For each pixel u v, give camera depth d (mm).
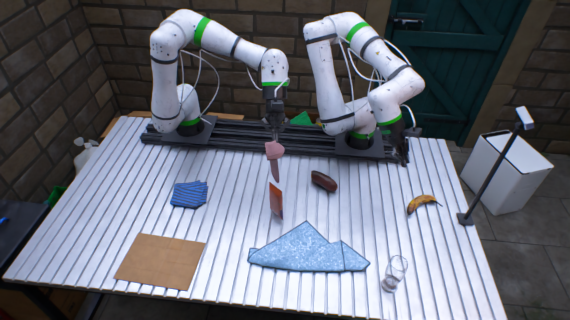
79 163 2570
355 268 1368
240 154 1860
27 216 1723
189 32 1452
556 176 2962
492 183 2598
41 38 2330
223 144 1864
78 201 1623
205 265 1390
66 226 1518
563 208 2713
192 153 1862
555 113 2887
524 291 2223
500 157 1297
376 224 1540
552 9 2351
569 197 2794
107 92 3118
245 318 2085
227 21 2650
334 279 1352
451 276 1365
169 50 1378
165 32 1358
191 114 1818
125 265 1382
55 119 2514
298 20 2591
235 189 1681
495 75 2719
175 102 1584
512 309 2139
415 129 1404
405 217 1584
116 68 3037
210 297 1296
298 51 2755
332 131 1649
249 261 1397
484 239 2503
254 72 2924
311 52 1568
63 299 1957
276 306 1274
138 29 2772
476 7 2402
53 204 2499
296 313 1285
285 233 1498
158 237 1477
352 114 1646
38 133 2366
